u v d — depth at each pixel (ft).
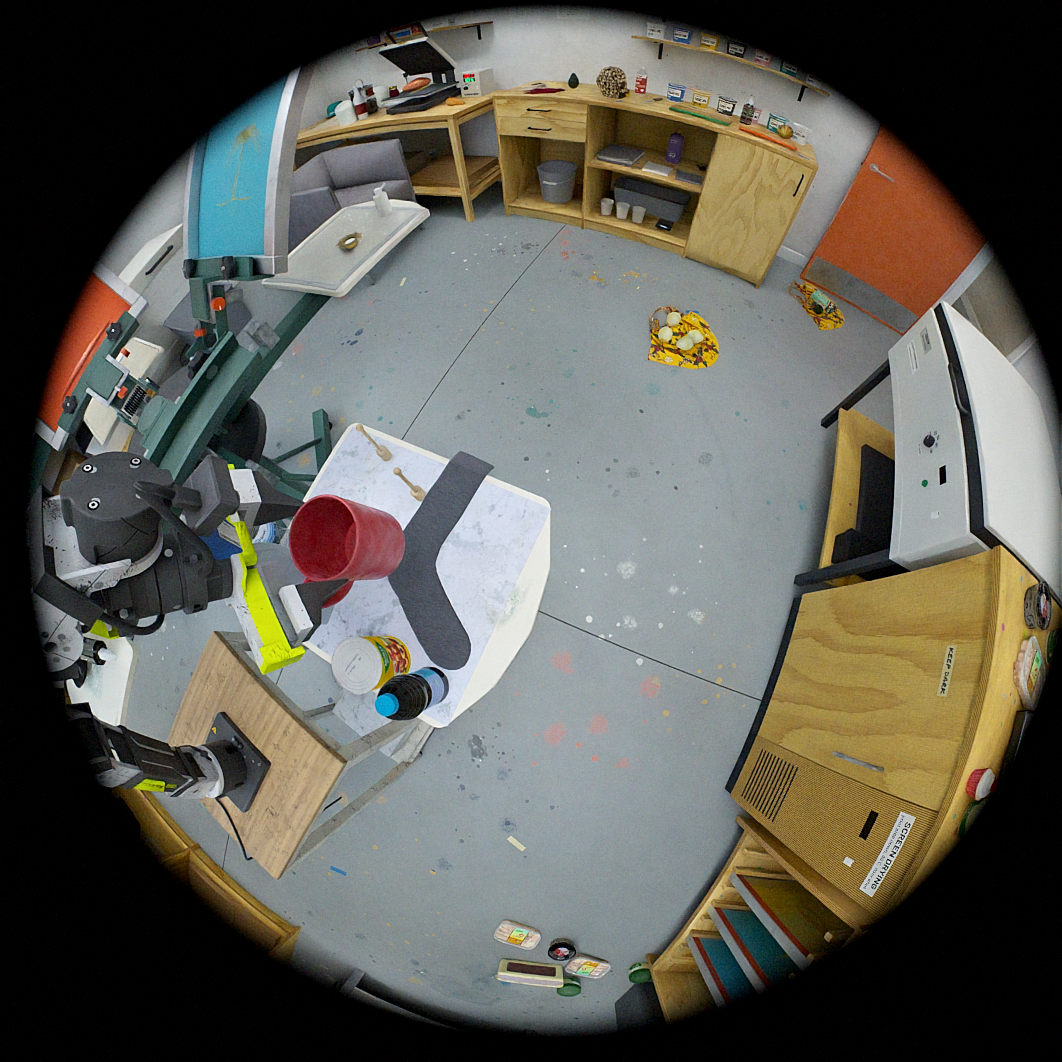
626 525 4.810
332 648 1.719
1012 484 1.738
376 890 3.355
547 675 4.289
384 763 3.955
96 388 1.644
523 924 3.245
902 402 3.087
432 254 6.585
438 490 1.925
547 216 6.786
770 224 4.806
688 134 4.874
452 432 5.256
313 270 2.641
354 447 2.052
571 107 4.101
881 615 2.646
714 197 4.852
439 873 3.495
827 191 4.598
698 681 4.214
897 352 3.296
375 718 3.399
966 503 1.925
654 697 4.179
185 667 4.227
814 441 5.157
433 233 6.853
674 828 3.656
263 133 1.189
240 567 0.693
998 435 1.876
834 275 5.811
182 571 0.586
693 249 6.079
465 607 1.780
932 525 2.283
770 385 5.464
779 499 4.880
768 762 3.225
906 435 2.928
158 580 0.532
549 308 5.961
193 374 1.343
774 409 5.324
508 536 1.880
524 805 3.812
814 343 5.789
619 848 3.603
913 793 1.407
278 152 1.201
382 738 2.034
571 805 3.804
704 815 3.688
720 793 3.767
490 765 3.969
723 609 4.464
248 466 2.007
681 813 3.716
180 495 0.472
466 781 3.905
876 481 4.194
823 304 5.945
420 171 6.487
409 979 2.764
